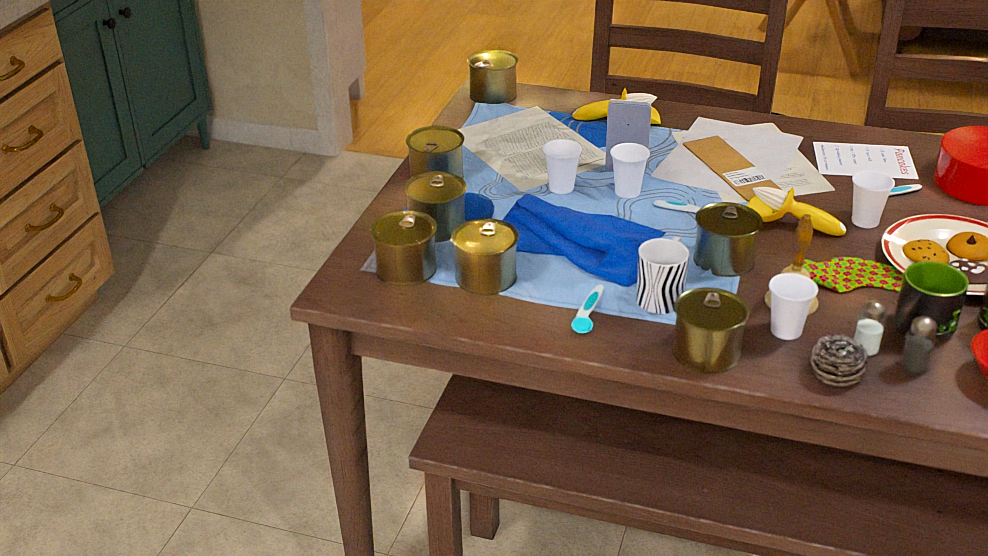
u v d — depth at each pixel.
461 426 2.039
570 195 2.103
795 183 2.129
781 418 1.705
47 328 2.798
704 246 1.874
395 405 2.770
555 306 1.823
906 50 4.439
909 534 1.819
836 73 4.276
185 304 3.121
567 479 1.928
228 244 3.364
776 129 2.306
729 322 1.655
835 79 4.233
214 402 2.787
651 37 2.603
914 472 1.931
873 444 1.680
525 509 2.485
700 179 2.143
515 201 2.087
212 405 2.778
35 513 2.492
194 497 2.526
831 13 4.137
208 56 3.736
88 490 2.548
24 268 2.679
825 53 4.425
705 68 4.325
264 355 2.934
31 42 2.573
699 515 1.857
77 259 2.877
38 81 2.618
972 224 1.972
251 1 3.571
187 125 3.668
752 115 2.359
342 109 3.768
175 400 2.794
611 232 1.965
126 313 3.090
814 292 1.713
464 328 1.778
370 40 4.580
